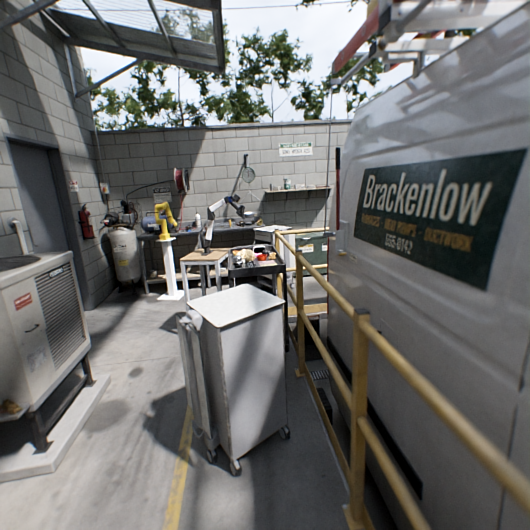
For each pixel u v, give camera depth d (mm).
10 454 1794
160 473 1680
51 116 3553
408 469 1399
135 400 2288
